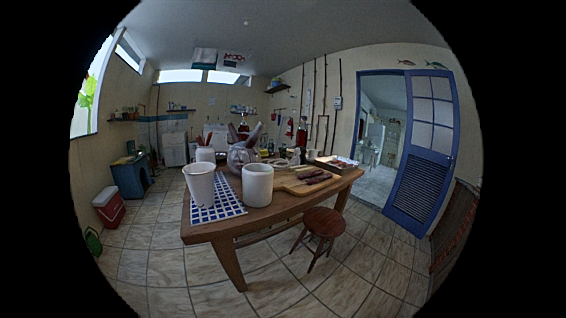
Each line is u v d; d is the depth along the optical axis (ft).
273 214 0.956
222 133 8.485
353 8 1.312
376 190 6.295
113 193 1.469
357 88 4.589
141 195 3.126
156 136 6.839
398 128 11.350
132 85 2.689
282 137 10.557
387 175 9.367
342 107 5.587
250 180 0.936
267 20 3.071
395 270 1.243
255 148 1.483
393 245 2.138
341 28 2.776
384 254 1.973
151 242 1.729
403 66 2.152
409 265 1.071
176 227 2.730
